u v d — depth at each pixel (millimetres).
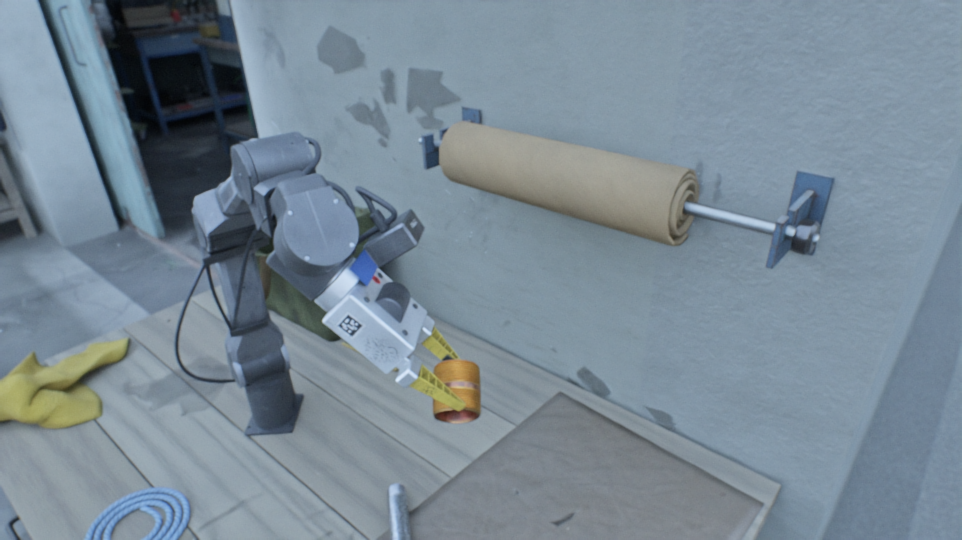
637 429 977
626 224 732
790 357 800
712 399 909
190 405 1055
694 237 824
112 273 3178
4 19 2961
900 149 629
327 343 1207
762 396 851
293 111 1351
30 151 3203
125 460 946
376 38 1082
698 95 744
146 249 3419
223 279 836
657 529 811
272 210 496
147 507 856
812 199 698
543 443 954
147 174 4544
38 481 913
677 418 968
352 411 1031
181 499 868
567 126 888
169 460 944
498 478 894
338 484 893
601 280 960
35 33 3069
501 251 1085
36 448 974
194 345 1213
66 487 901
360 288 527
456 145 874
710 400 912
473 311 1207
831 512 1277
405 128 1126
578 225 947
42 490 898
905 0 579
